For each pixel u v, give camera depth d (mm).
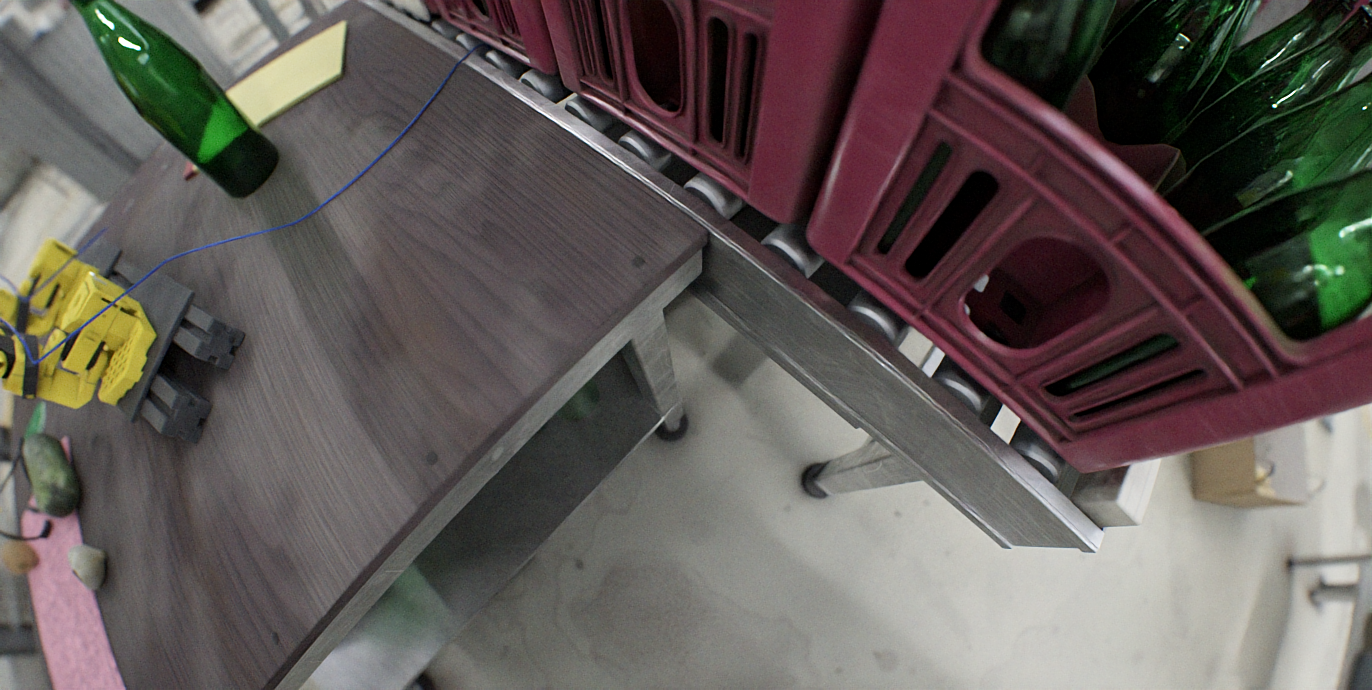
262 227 322
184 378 257
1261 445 878
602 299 306
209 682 168
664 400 637
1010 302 324
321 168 351
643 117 338
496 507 637
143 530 200
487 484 650
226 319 282
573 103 385
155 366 216
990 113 159
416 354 283
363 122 378
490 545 614
